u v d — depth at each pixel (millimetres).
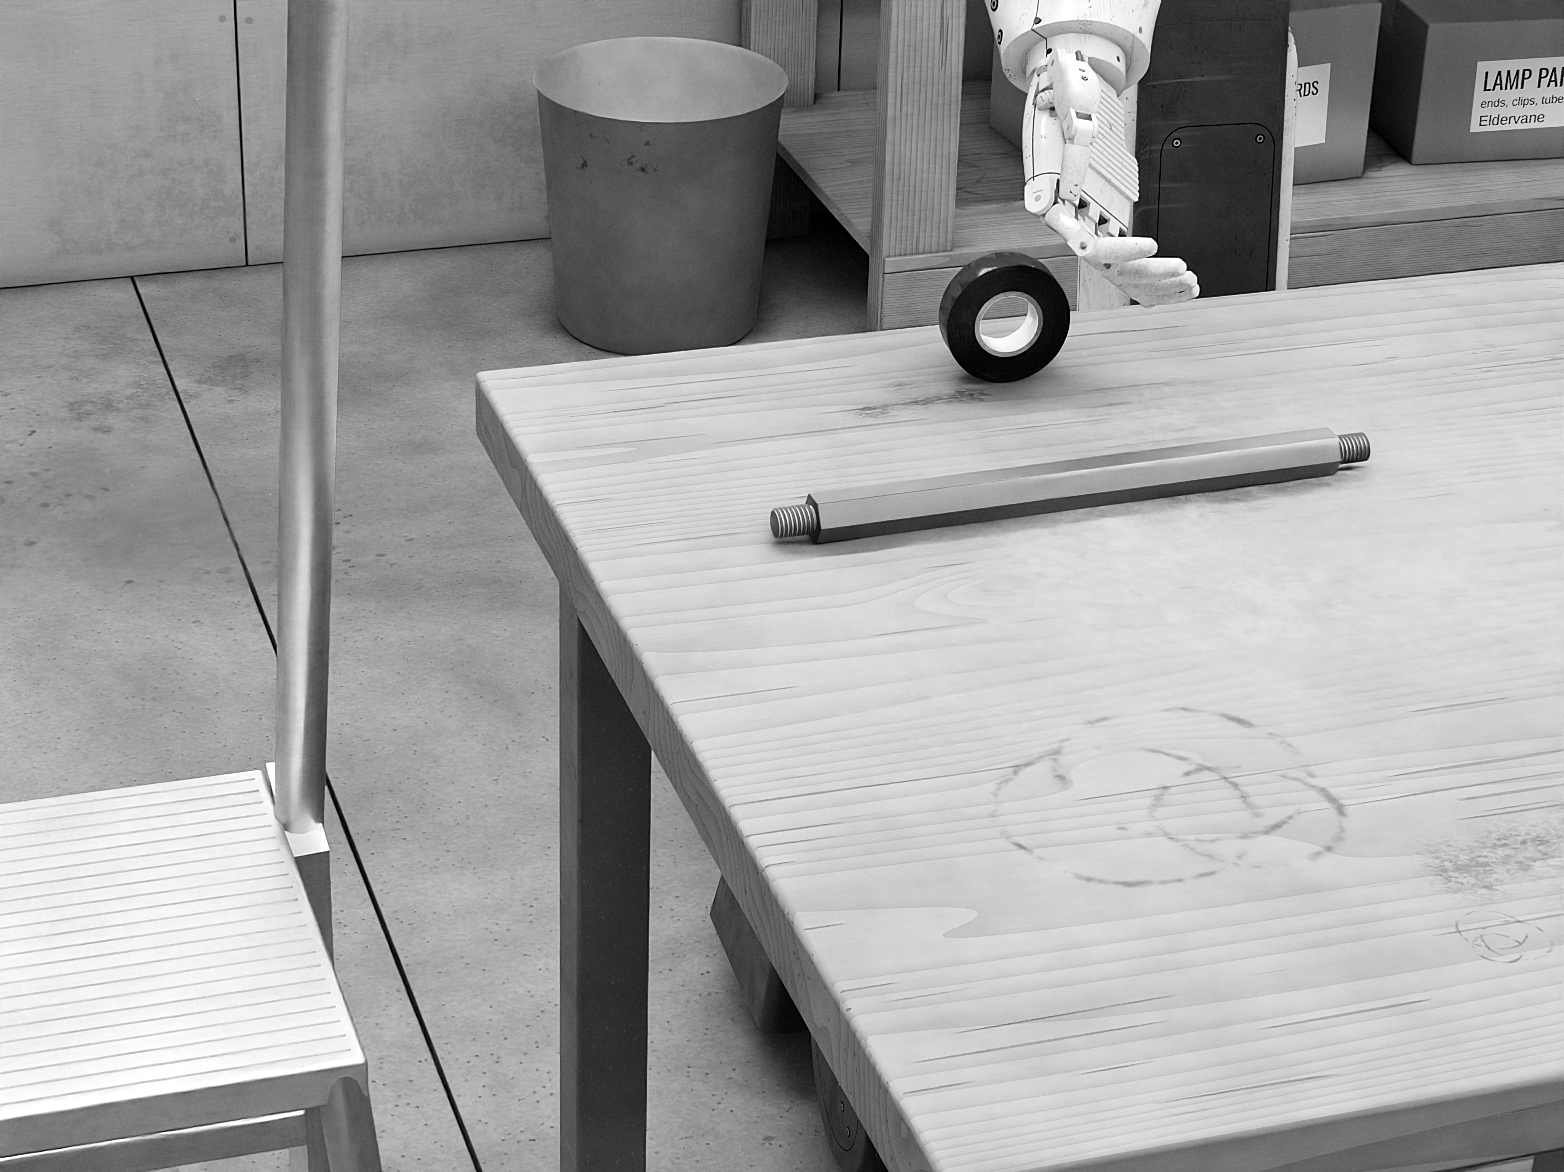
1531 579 1686
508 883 2997
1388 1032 1337
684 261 3950
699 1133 2683
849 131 4205
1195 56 2338
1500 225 4073
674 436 1806
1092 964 1374
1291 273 4013
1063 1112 1285
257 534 3581
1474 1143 1318
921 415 1838
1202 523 1731
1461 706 1570
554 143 3939
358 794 3123
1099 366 1903
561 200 3970
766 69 4047
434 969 2875
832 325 4116
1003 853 1446
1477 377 1904
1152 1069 1311
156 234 4173
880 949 1379
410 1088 2725
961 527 1720
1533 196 4072
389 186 4238
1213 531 1724
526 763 3180
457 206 4278
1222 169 2372
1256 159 2375
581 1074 2014
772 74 4033
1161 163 2359
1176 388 1879
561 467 1768
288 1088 1431
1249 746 1532
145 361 3966
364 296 4155
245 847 1582
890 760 1513
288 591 1501
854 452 1794
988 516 1720
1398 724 1554
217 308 4110
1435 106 4122
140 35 4053
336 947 2900
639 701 1601
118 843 1580
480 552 3559
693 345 4015
